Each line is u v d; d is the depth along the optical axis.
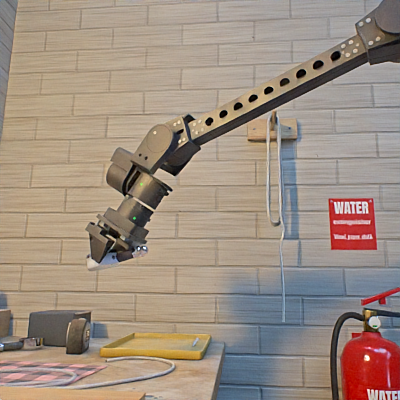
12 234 1.173
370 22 0.559
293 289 1.065
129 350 0.798
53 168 1.204
